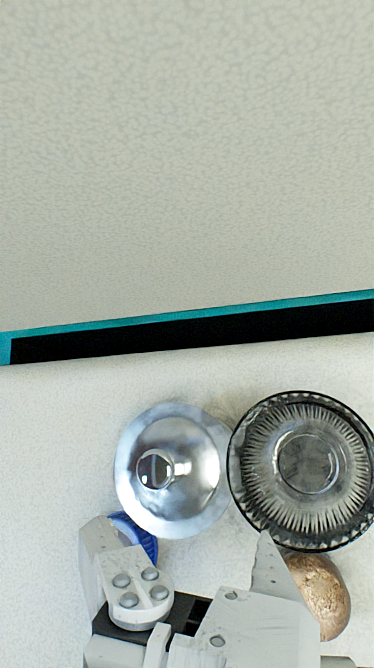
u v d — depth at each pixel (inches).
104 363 15.78
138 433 12.12
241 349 14.53
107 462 14.58
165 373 14.82
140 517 11.54
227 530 12.99
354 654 11.40
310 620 5.63
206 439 11.50
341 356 13.36
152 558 13.14
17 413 16.04
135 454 11.93
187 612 5.78
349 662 5.50
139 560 6.38
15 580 14.49
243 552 12.73
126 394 14.99
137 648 5.25
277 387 13.60
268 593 6.34
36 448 15.46
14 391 16.31
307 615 5.66
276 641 5.12
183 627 5.53
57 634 13.67
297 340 14.27
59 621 13.75
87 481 14.62
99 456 14.72
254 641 5.12
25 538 14.75
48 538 14.52
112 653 5.17
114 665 5.04
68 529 14.40
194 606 5.99
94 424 15.06
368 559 11.82
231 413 13.81
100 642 5.33
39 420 15.71
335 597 10.82
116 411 14.94
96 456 14.75
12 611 14.26
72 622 13.63
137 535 12.73
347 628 11.58
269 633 5.24
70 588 13.90
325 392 13.16
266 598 5.83
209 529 13.15
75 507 14.52
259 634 5.22
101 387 15.33
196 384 14.37
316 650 5.26
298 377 13.50
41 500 14.92
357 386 12.95
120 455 12.11
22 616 14.12
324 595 10.82
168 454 10.45
